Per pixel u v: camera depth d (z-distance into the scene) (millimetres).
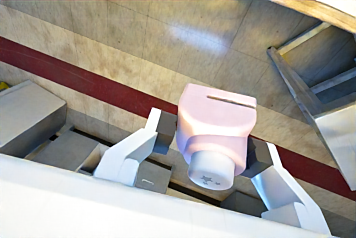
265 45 1040
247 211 1904
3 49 1623
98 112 1851
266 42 1029
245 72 1175
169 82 1384
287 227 54
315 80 1092
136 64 1357
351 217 1873
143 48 1256
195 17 1042
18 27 1421
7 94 1577
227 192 2199
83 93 1724
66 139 1946
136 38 1222
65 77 1647
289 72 716
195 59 1209
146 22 1135
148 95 1525
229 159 74
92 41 1327
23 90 1680
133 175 58
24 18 1353
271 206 83
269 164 81
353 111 424
